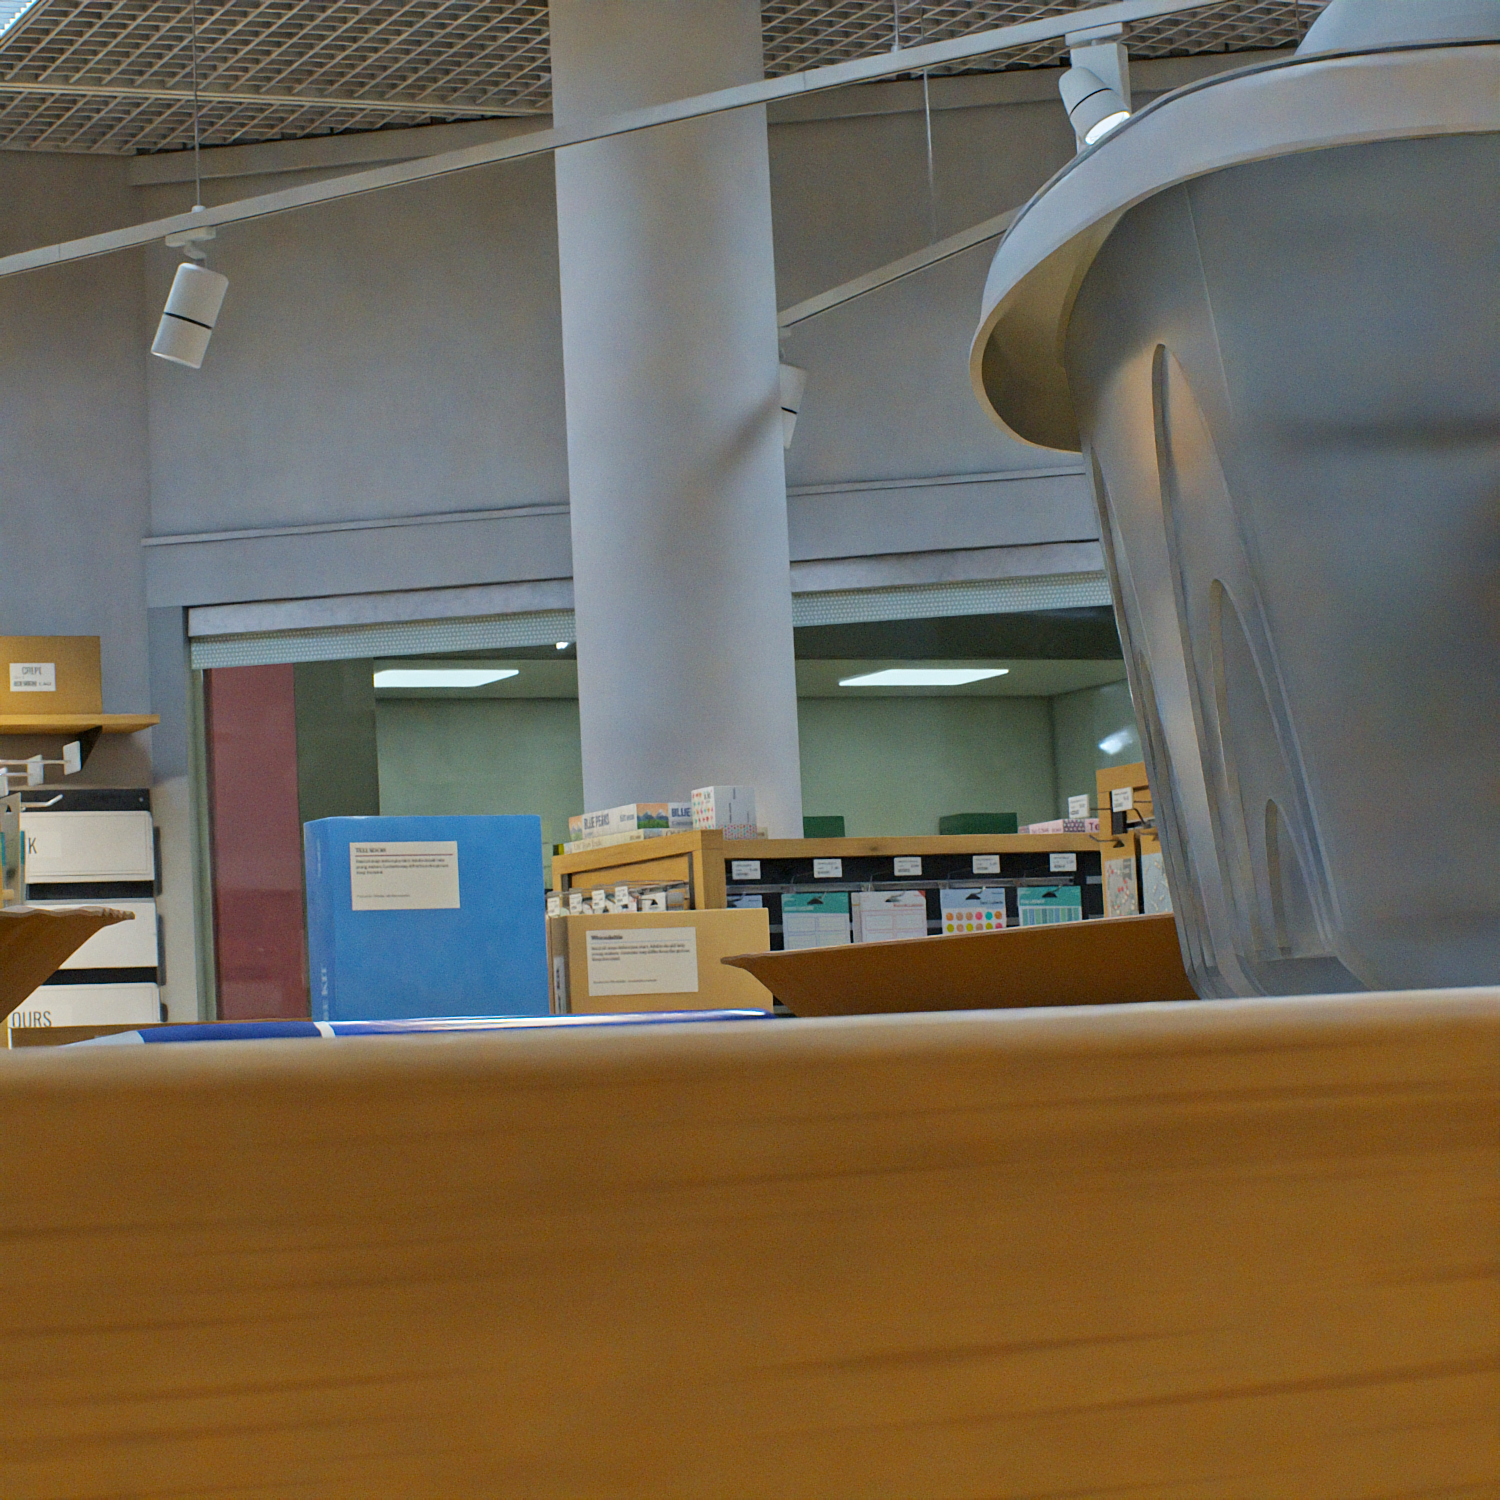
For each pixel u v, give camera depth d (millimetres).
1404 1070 178
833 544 10609
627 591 9221
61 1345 151
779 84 7800
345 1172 157
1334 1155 176
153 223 8766
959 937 555
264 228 10980
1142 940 534
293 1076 156
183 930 10844
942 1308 167
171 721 10898
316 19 9791
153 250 11033
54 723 10524
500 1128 159
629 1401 160
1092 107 7260
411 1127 158
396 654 10866
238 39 9992
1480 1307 178
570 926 2492
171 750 10892
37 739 10769
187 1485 152
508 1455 158
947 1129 168
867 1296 165
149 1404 152
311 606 10895
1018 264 364
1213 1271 172
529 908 2462
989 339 416
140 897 10830
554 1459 159
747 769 9187
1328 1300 175
